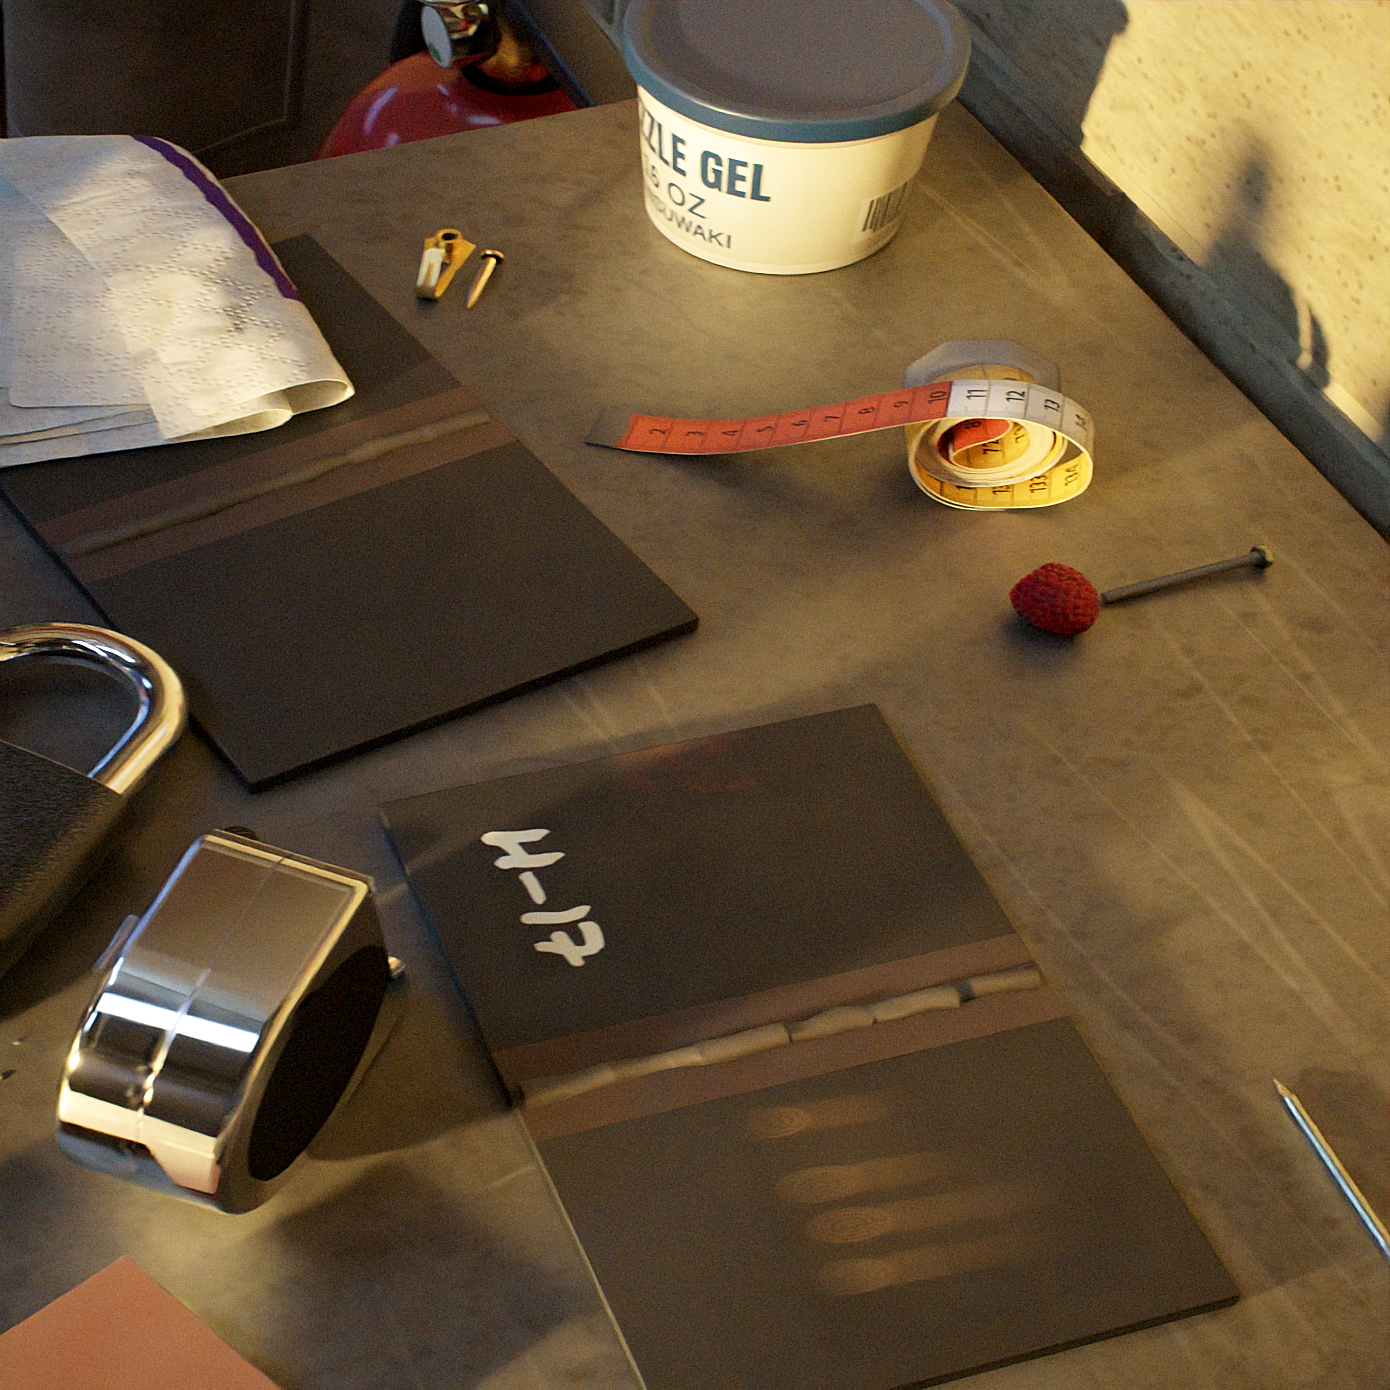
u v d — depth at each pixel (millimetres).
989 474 811
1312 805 743
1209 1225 655
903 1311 629
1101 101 906
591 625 763
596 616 765
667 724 749
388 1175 651
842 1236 640
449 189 894
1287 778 749
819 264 872
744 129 815
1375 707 768
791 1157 654
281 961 593
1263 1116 677
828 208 849
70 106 1428
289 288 833
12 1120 655
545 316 856
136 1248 634
